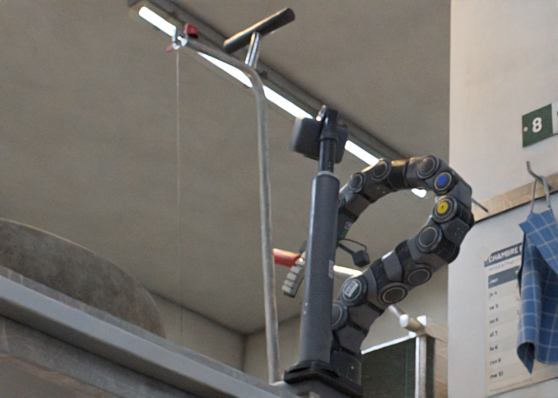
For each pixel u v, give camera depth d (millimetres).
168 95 4579
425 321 2490
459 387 2324
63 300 1388
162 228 5436
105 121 4710
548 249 2237
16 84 4481
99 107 4629
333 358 2087
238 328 6347
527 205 2423
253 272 5816
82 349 1383
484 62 2679
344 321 2119
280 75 4488
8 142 4810
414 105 4689
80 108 4629
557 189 2386
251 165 5013
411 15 4232
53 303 1327
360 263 2215
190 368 1469
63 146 4849
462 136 2618
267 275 2280
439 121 4785
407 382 2696
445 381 2477
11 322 1310
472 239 2471
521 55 2619
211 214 5342
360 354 2160
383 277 2126
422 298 5781
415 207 5338
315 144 2267
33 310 1301
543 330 2247
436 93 4627
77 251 1563
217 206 5285
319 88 4576
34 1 4082
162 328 1722
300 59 4421
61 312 1332
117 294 1595
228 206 5287
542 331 2245
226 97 4604
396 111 4719
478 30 2737
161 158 4948
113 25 4213
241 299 6059
